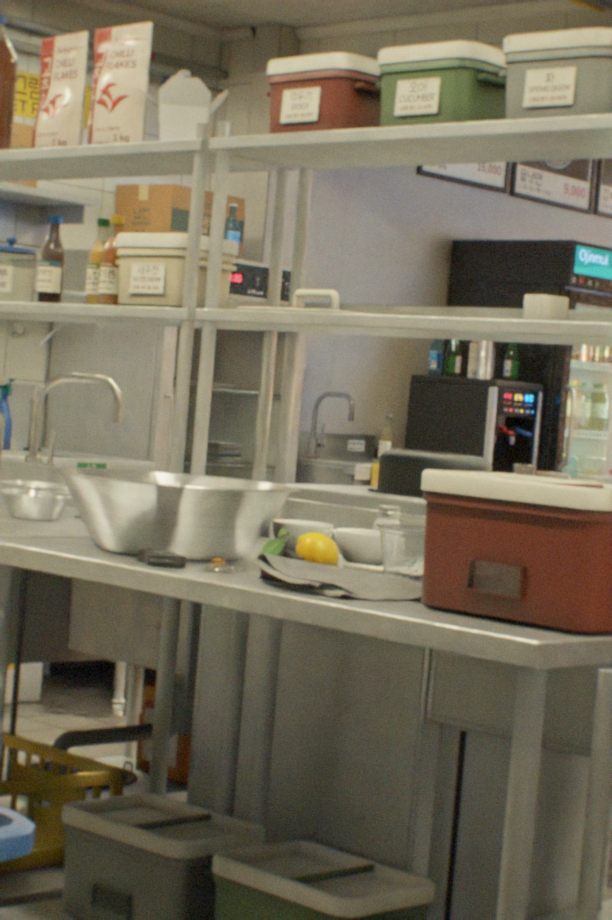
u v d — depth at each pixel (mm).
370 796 3486
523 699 2286
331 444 7662
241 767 3730
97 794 3486
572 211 8787
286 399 3508
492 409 7502
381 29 7078
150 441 6615
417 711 3413
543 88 2889
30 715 6172
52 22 6951
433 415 7717
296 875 2859
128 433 6697
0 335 6896
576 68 2851
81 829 3070
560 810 3734
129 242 3557
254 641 3717
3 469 4165
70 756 3632
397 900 2728
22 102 6879
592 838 2255
